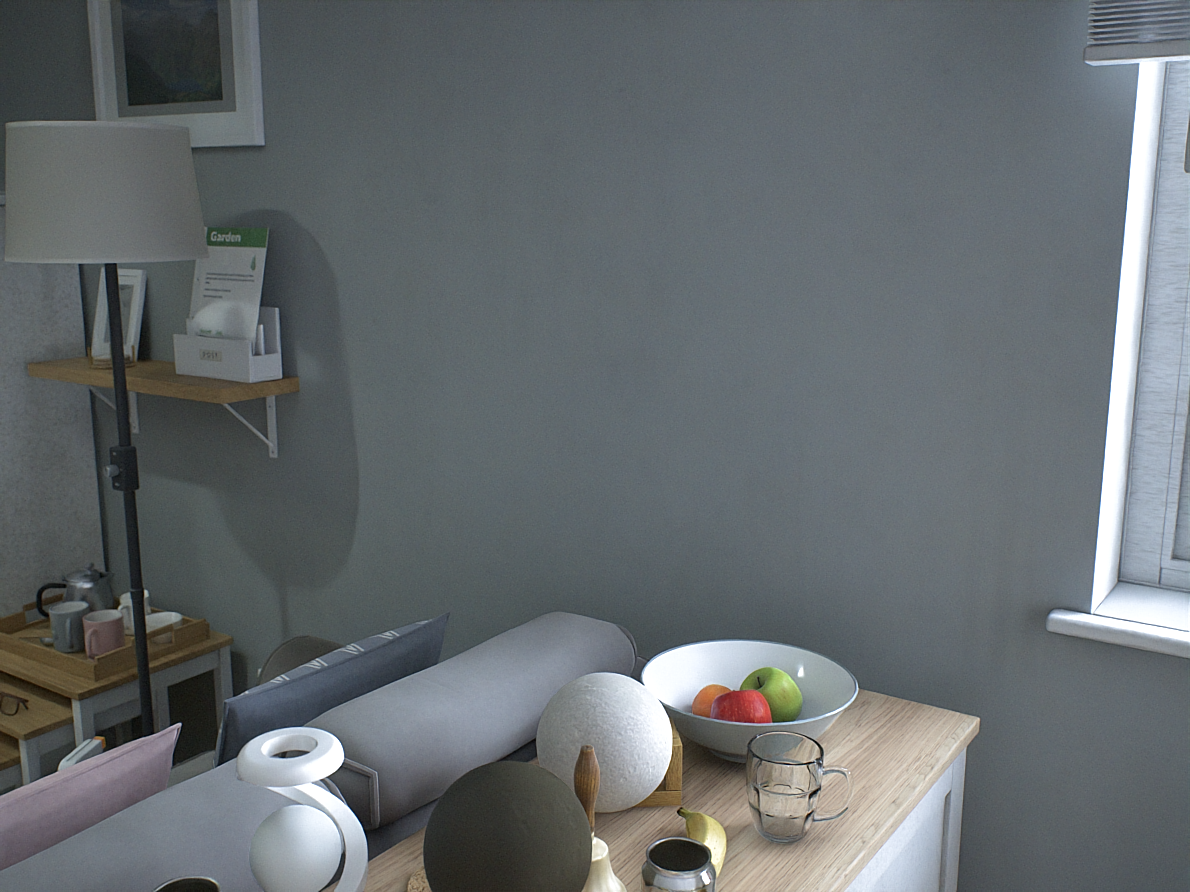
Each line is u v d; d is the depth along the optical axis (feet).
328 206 7.570
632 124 6.207
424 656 5.967
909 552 5.731
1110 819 5.396
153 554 9.291
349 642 8.152
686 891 3.257
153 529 9.236
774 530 6.130
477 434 7.175
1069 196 5.054
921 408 5.578
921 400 5.571
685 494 6.402
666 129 6.099
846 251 5.659
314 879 3.294
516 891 3.215
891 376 5.635
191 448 8.793
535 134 6.567
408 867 4.012
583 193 6.452
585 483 6.773
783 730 4.467
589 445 6.712
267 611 8.604
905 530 5.724
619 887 3.826
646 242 6.278
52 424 9.076
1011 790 5.639
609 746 4.046
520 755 5.015
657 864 3.460
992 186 5.227
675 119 6.060
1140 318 5.451
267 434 8.277
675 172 6.110
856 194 5.584
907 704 5.312
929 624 5.734
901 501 5.711
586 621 5.509
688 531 6.431
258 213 7.953
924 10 5.267
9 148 6.643
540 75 6.483
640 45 6.103
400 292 7.340
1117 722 5.306
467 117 6.817
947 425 5.521
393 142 7.168
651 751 4.102
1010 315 5.275
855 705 5.301
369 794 4.184
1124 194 4.932
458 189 6.943
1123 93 4.871
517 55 6.548
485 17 6.628
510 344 6.915
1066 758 5.464
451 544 7.450
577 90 6.365
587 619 5.535
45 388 8.996
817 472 5.937
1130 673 5.239
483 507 7.246
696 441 6.307
